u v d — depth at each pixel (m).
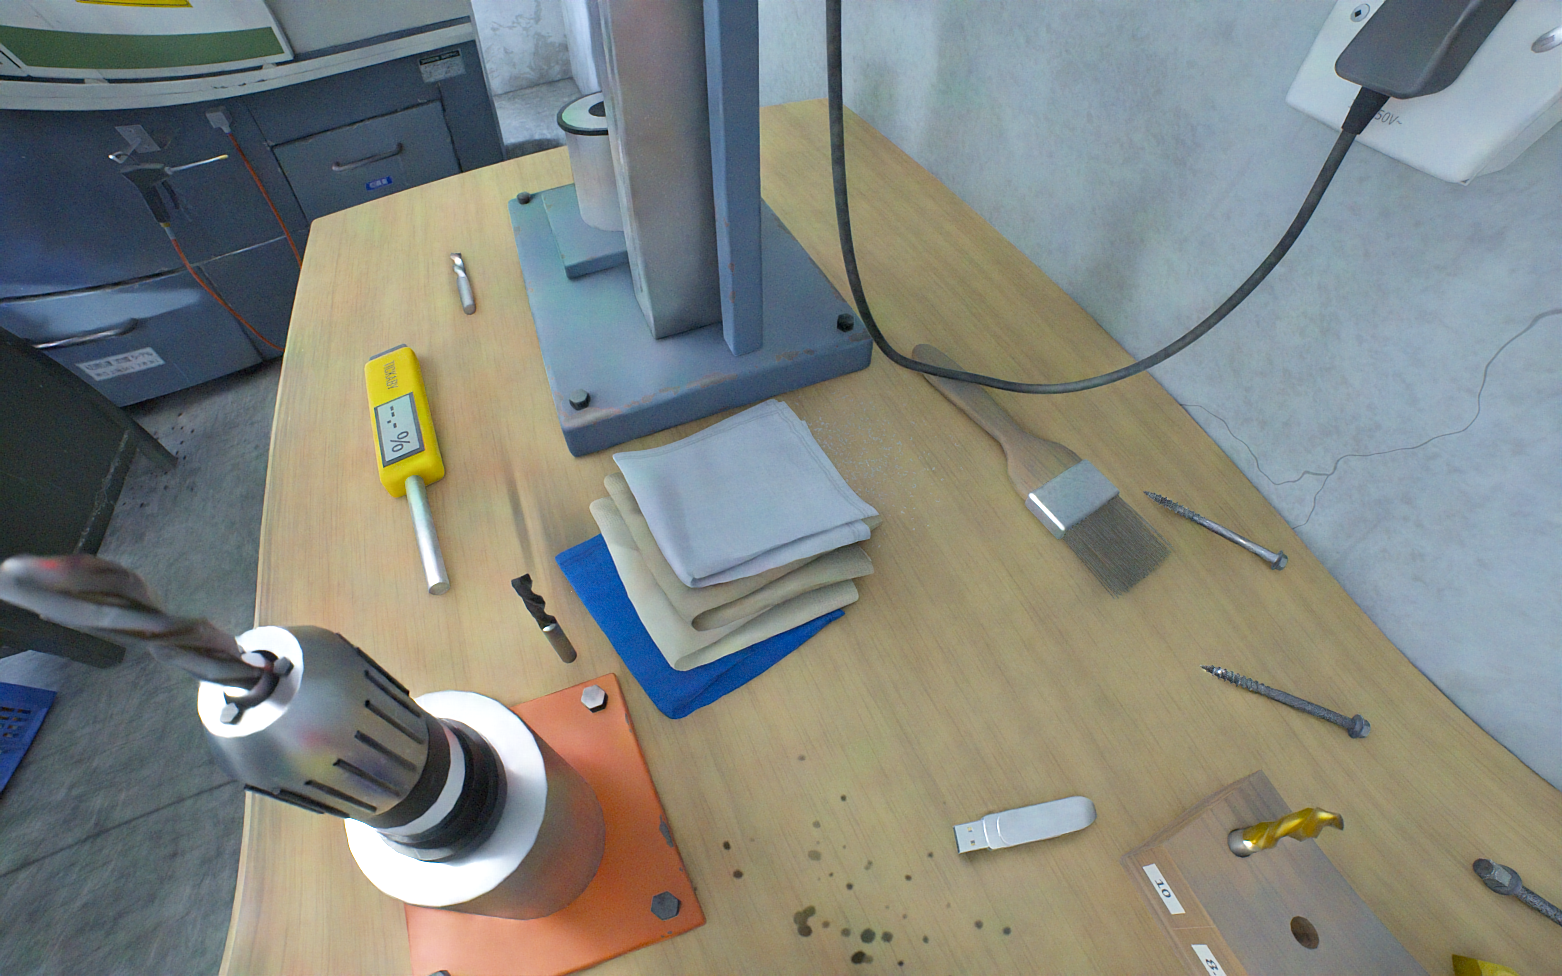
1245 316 0.366
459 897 0.170
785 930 0.244
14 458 1.070
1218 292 0.380
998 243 0.554
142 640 0.089
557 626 0.292
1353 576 0.339
